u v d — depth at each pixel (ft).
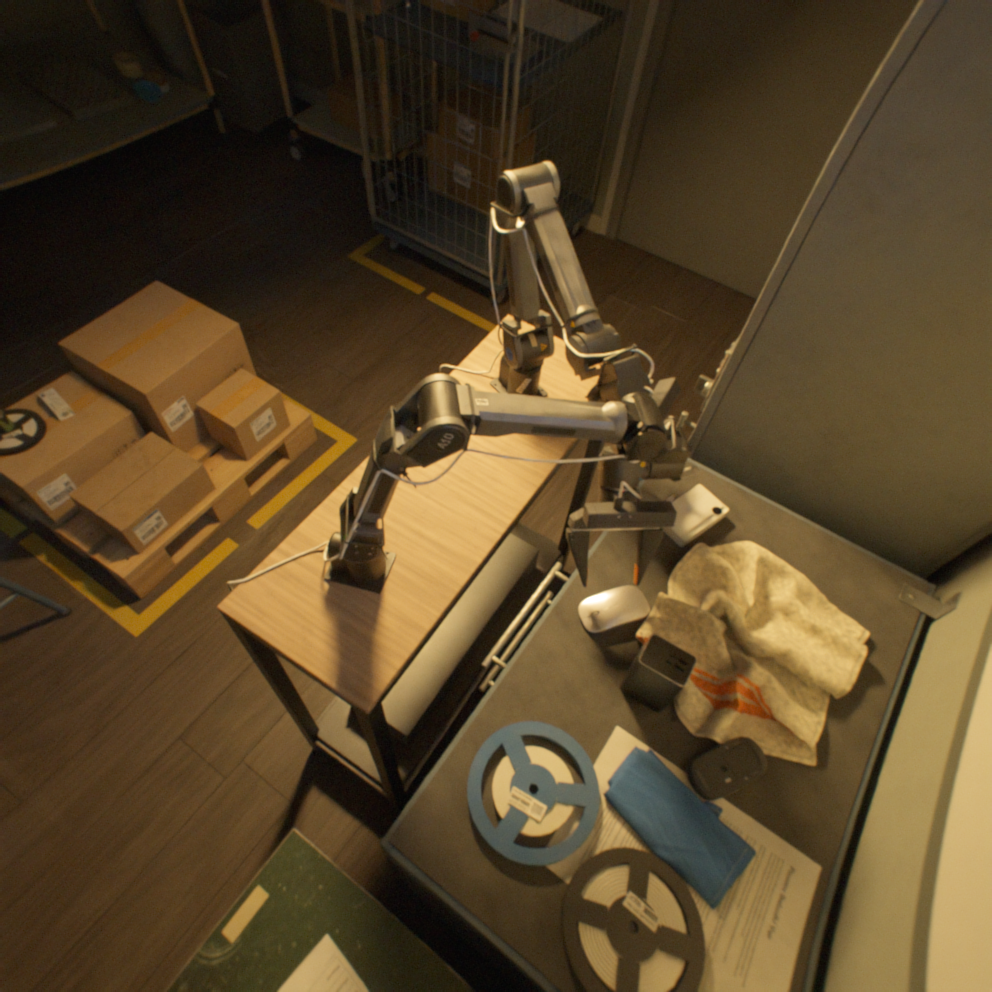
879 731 3.147
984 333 2.813
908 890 2.465
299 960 2.790
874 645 3.381
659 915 2.636
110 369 6.446
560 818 2.819
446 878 2.706
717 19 7.892
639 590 3.441
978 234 2.613
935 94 2.445
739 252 9.478
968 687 2.829
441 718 5.666
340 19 10.845
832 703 3.199
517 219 3.560
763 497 3.886
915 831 2.597
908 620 3.471
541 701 3.128
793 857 2.816
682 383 8.794
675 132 8.897
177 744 5.926
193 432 7.094
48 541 7.001
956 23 2.349
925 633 3.515
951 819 2.457
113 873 5.380
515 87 6.915
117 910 5.256
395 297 9.479
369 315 9.237
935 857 2.427
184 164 11.020
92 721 6.007
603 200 10.168
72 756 5.842
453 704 5.738
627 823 2.851
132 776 5.766
